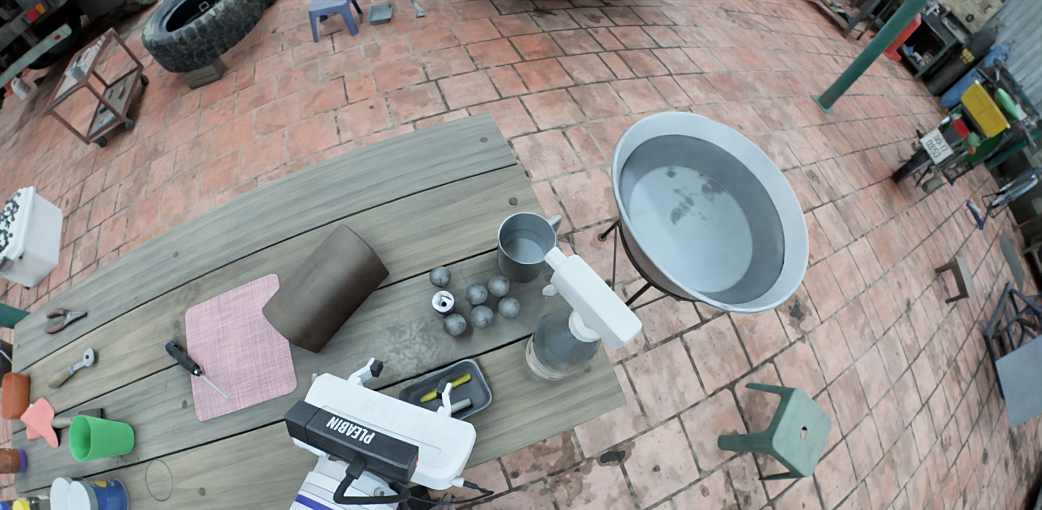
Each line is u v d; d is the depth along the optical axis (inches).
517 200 23.28
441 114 62.65
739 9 88.23
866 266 57.25
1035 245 60.80
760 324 51.99
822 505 42.30
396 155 24.19
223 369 18.91
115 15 77.80
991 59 57.08
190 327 19.59
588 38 73.00
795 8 97.63
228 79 66.99
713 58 74.79
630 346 50.19
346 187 23.25
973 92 31.01
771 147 65.40
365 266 18.49
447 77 66.20
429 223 22.52
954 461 43.01
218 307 20.13
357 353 19.79
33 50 50.13
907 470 43.21
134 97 67.01
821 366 49.94
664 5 82.73
